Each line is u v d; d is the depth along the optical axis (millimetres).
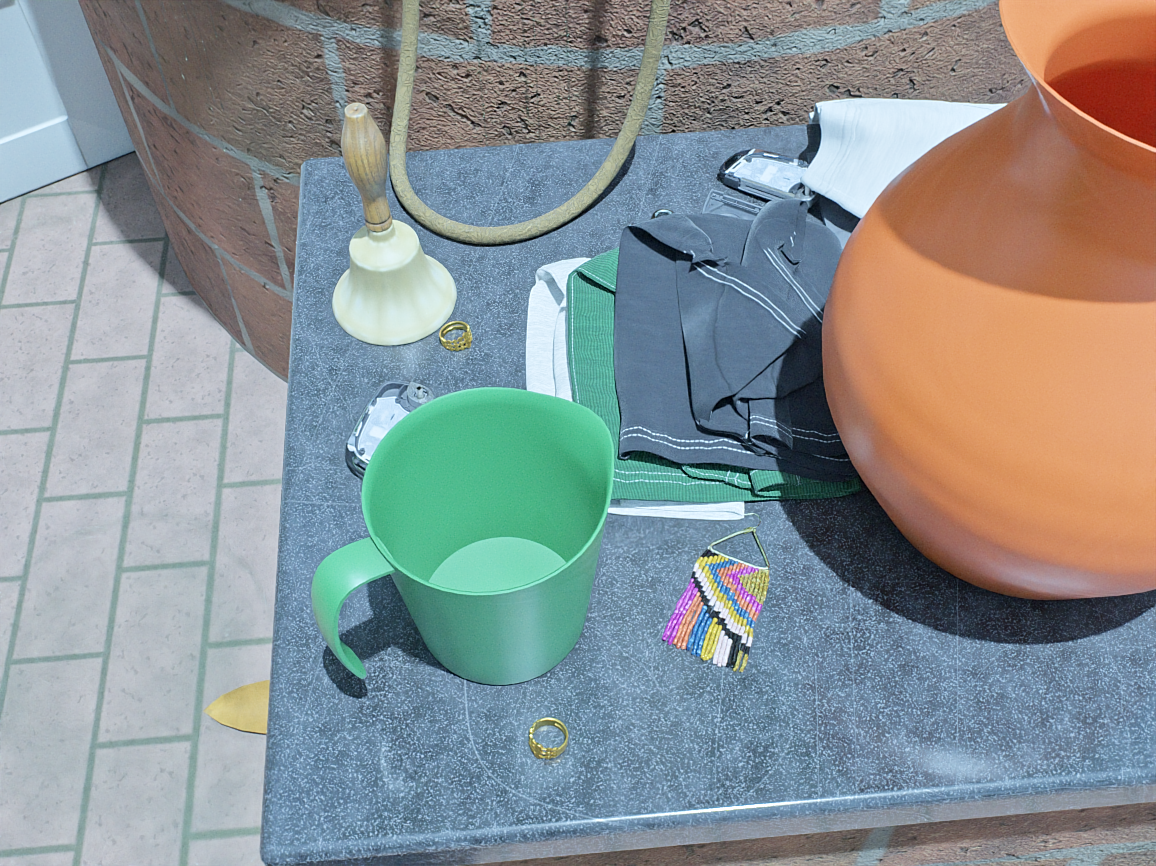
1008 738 669
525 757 666
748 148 939
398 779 660
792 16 972
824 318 681
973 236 573
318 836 643
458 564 731
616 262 827
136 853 1200
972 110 909
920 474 609
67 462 1467
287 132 1139
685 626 707
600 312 814
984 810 668
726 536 741
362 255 804
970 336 571
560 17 959
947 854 791
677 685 689
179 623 1343
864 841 756
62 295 1619
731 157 918
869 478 656
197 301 1610
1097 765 659
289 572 733
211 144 1230
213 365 1548
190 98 1193
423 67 1018
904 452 611
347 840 642
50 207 1714
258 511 1424
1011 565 617
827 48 1005
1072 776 656
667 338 795
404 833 643
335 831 644
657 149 940
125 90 1331
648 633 707
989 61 1093
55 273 1642
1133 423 548
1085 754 663
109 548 1398
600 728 675
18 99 1632
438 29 984
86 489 1444
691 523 749
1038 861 821
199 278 1536
